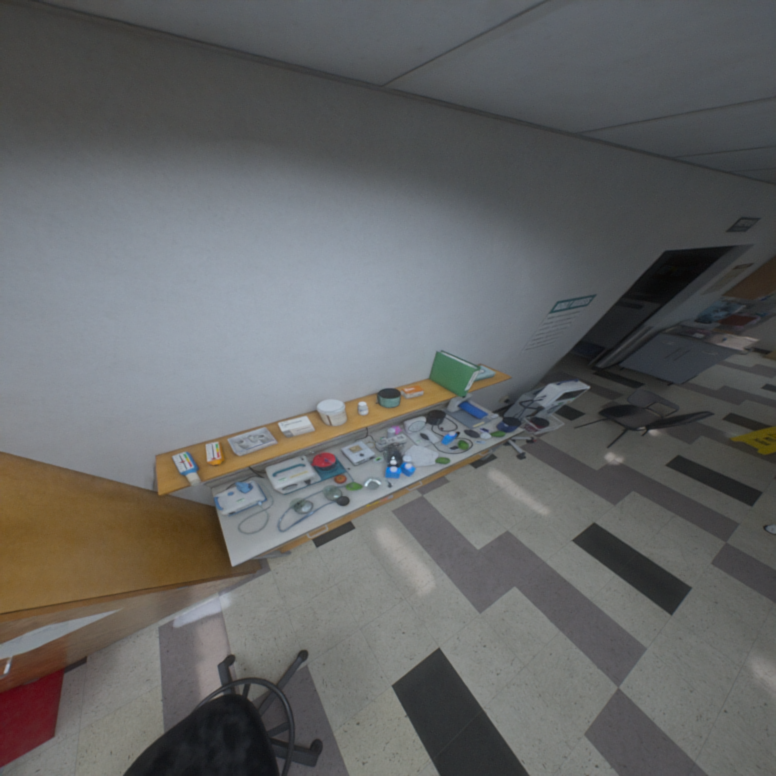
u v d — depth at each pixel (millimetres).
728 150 840
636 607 1525
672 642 1400
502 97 504
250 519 1248
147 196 459
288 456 1504
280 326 797
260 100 430
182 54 366
